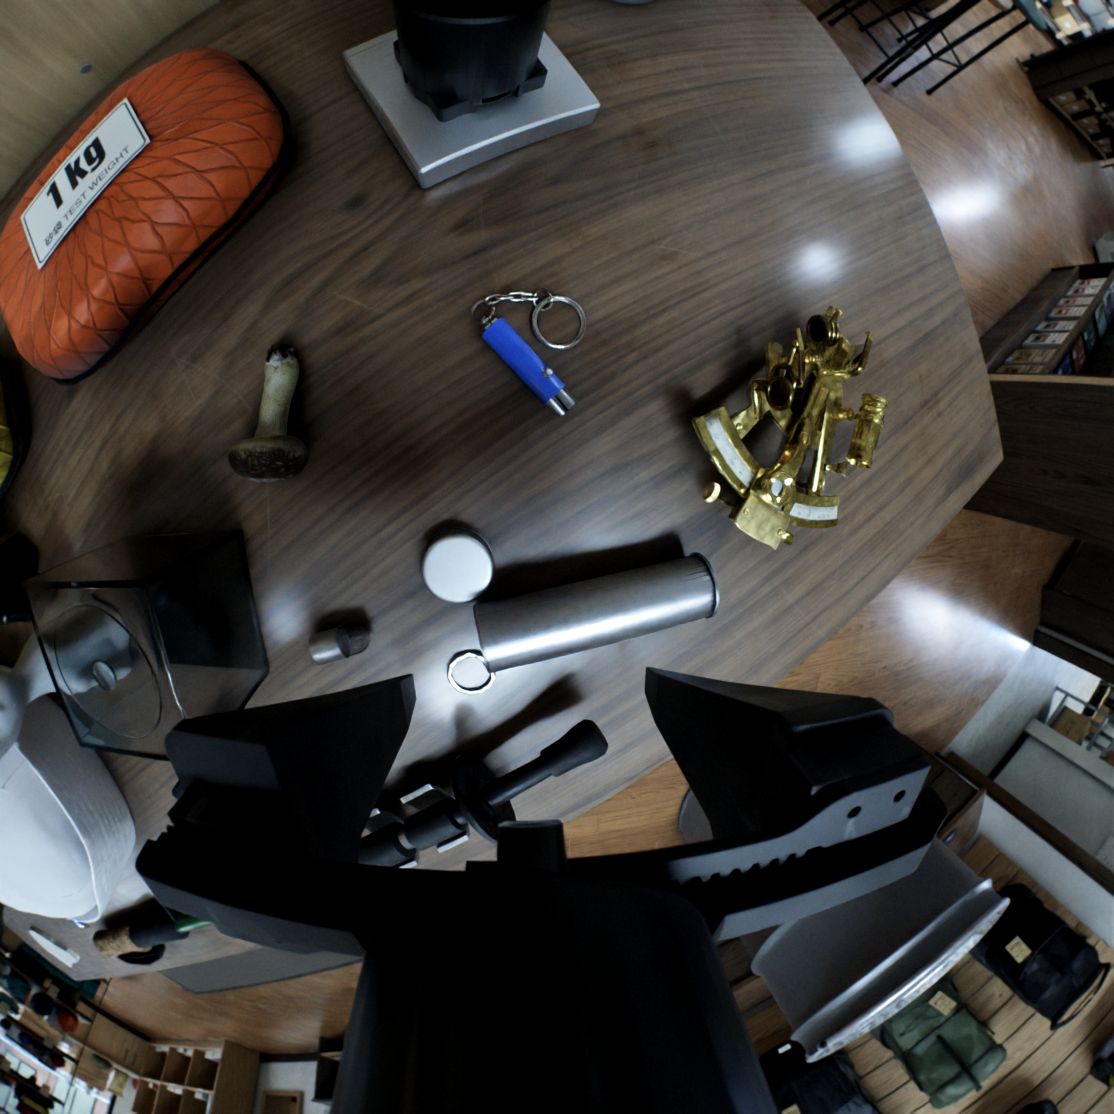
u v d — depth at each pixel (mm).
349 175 154
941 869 650
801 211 201
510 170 169
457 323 184
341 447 186
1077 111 845
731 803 95
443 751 234
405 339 181
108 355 127
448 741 233
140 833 203
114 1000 1115
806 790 67
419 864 253
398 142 143
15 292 81
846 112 187
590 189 179
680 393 213
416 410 190
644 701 253
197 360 159
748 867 65
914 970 472
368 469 191
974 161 971
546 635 191
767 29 162
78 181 74
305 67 127
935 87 813
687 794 1279
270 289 160
